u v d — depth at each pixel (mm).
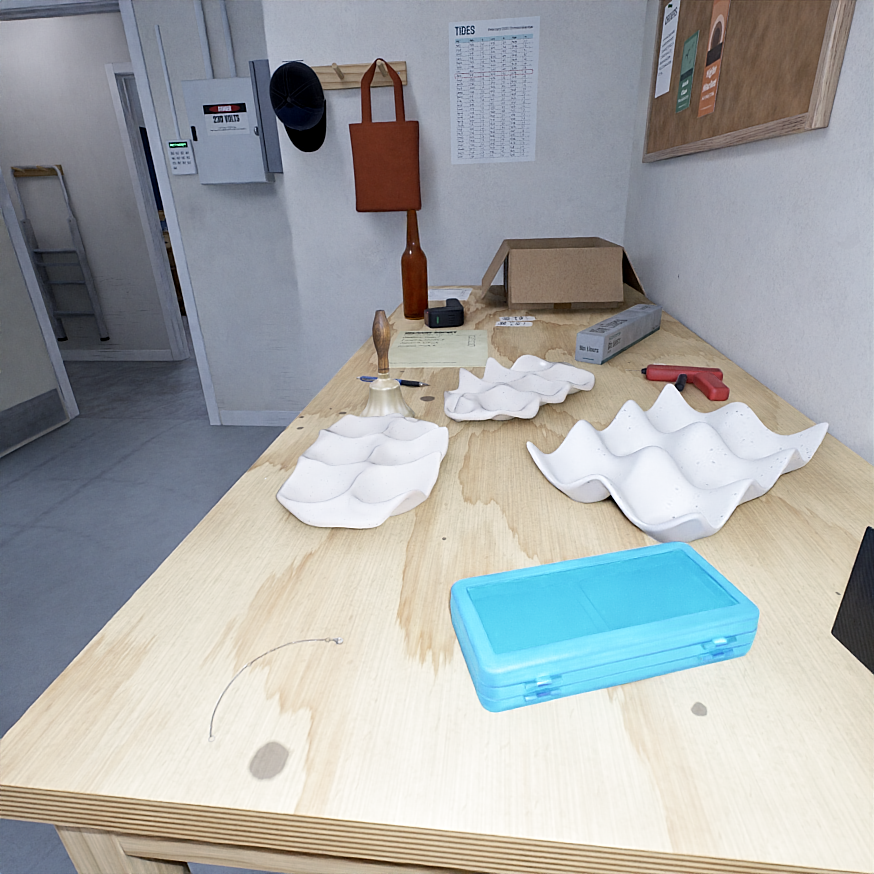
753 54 931
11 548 2081
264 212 2661
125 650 401
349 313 2203
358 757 319
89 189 4012
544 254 1432
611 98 1807
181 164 2591
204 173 2516
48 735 338
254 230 2701
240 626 420
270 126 1989
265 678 373
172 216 2705
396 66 1823
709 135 1125
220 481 2525
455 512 560
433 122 1894
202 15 2327
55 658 1567
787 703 342
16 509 2350
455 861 291
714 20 1101
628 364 1007
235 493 611
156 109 2528
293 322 2872
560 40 1758
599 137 1856
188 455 2795
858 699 343
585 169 1899
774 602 425
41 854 1093
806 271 783
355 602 440
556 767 309
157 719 346
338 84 1864
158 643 406
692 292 1251
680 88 1308
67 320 4461
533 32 1756
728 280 1053
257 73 1925
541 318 1392
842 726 327
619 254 1415
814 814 282
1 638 1647
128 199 4009
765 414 769
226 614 432
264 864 346
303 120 1820
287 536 530
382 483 583
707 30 1145
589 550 494
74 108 3798
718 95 1081
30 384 2997
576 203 1946
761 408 790
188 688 368
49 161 3963
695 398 836
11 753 328
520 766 310
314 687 365
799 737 321
